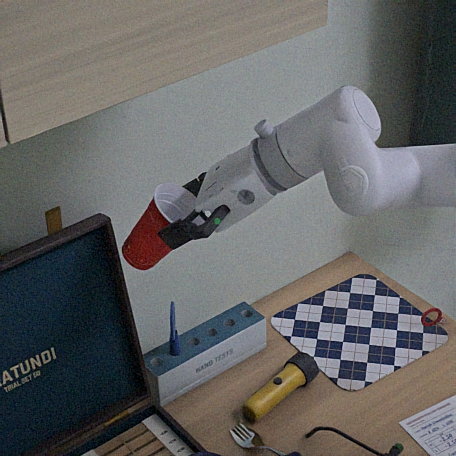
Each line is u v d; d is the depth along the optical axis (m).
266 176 1.195
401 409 1.509
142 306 1.553
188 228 1.224
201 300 1.635
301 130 1.152
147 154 1.412
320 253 1.781
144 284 1.533
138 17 0.950
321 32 1.518
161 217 1.263
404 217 1.896
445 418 1.490
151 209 1.279
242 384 1.561
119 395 1.464
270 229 1.662
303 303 1.709
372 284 1.745
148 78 0.992
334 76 1.584
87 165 1.353
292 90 1.538
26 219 1.331
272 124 1.545
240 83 1.461
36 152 1.290
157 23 0.967
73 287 1.363
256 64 1.464
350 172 1.106
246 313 1.614
